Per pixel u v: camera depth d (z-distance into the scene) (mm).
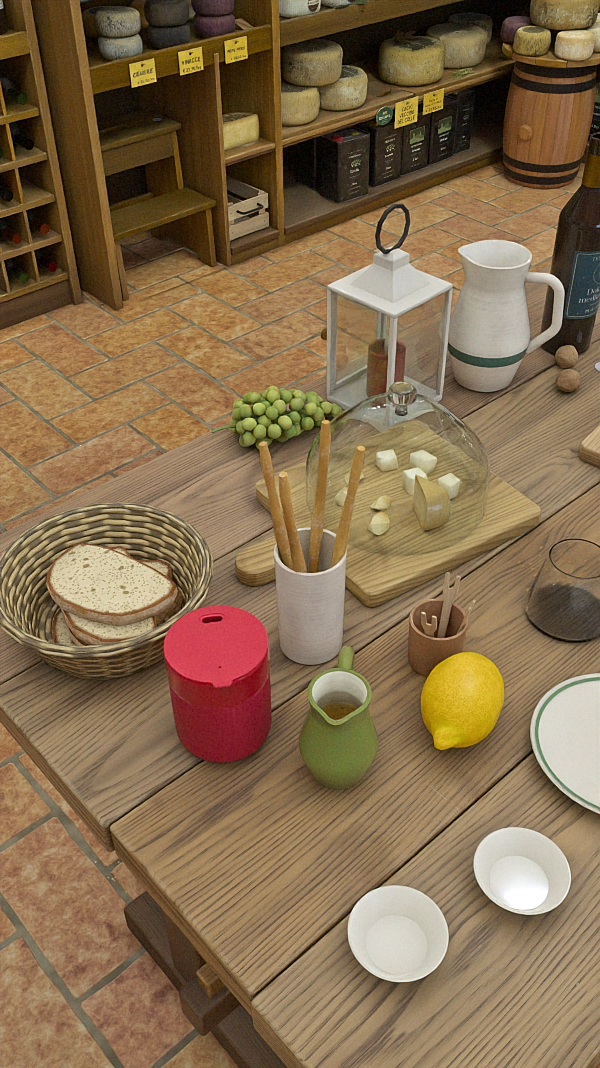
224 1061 1409
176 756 892
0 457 2533
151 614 963
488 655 981
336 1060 692
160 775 876
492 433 1273
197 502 1171
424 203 3761
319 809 848
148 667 967
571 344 1401
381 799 855
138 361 2890
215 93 2992
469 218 3649
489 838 798
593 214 1285
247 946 756
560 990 728
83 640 956
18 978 1504
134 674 967
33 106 2779
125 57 2779
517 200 3768
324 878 798
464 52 3740
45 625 1011
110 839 854
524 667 968
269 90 3142
